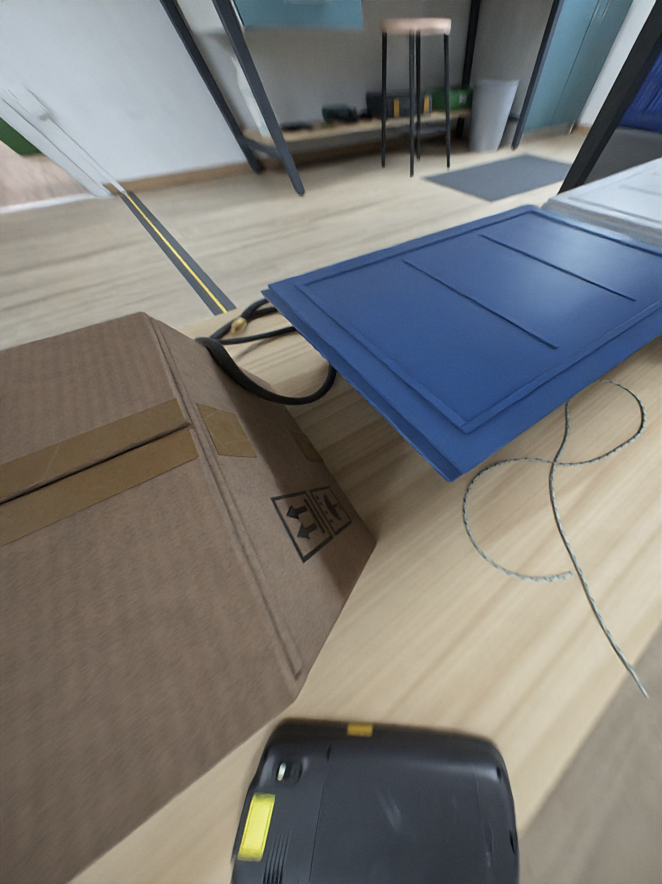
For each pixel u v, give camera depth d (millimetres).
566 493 237
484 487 240
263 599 85
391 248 234
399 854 124
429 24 924
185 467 106
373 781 136
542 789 144
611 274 209
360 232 976
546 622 185
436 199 1168
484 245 238
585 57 1462
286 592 93
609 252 230
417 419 131
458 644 178
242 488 116
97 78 947
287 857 124
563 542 214
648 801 254
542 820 248
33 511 96
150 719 67
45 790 61
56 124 976
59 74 903
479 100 1402
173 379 137
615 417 283
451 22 1361
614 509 229
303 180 1317
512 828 129
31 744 65
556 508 226
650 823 247
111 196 1190
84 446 111
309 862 123
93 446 111
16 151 1549
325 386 290
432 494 236
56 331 653
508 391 141
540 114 1605
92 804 60
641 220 269
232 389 194
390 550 211
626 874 232
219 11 708
